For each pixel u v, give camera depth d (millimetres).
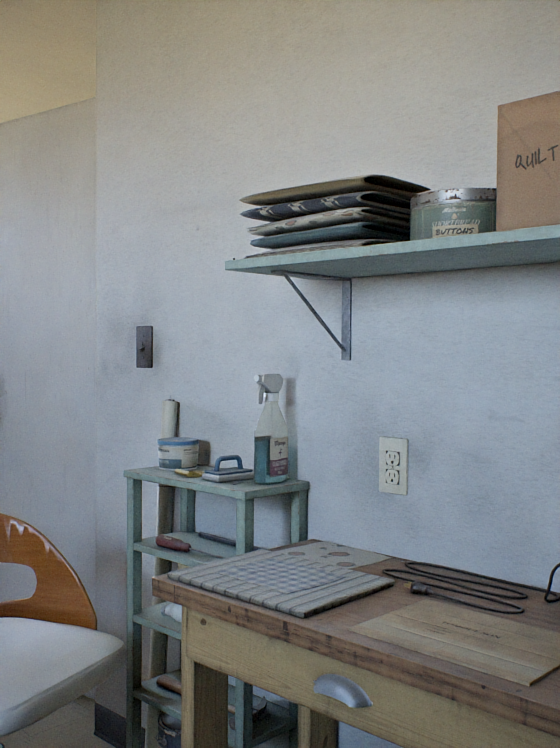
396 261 1457
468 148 1579
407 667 1131
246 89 2007
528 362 1499
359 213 1442
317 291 1856
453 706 1107
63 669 1646
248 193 2008
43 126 2850
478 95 1562
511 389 1524
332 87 1815
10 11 3026
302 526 1871
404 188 1552
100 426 2474
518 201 1231
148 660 2325
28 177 2907
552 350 1467
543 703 992
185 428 2192
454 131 1600
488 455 1560
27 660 1659
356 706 1201
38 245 2880
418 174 1660
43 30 3203
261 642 1365
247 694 1757
